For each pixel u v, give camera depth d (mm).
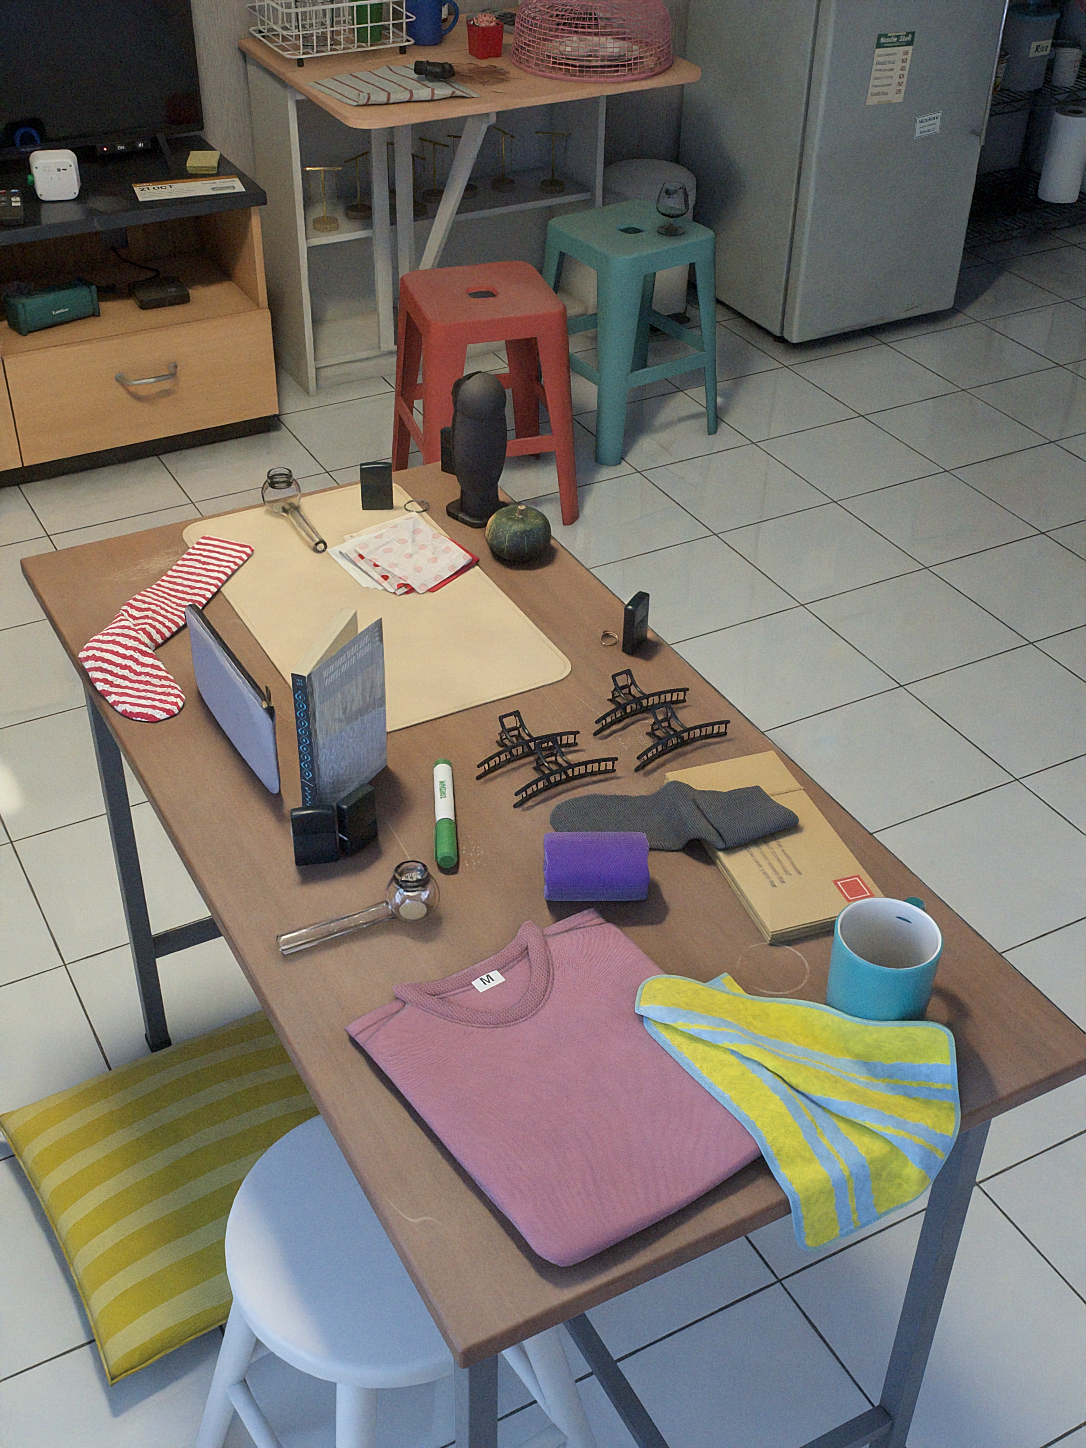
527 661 1673
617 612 1754
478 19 3443
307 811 1391
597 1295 1096
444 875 1415
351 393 3849
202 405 3521
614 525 3374
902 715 2860
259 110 3600
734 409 3813
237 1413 1805
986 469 3594
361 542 1834
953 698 2903
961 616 3118
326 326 3970
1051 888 2508
